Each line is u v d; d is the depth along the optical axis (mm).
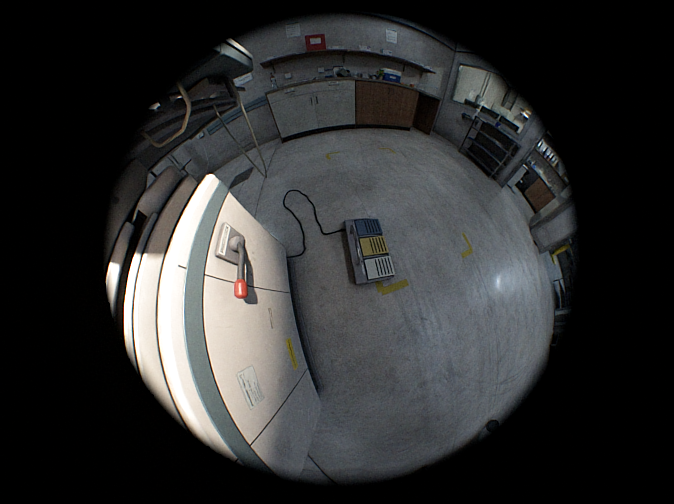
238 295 154
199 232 125
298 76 709
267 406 97
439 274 546
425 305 492
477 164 1210
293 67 533
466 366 294
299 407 161
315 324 497
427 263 576
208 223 147
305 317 511
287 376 211
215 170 1575
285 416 106
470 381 231
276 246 445
